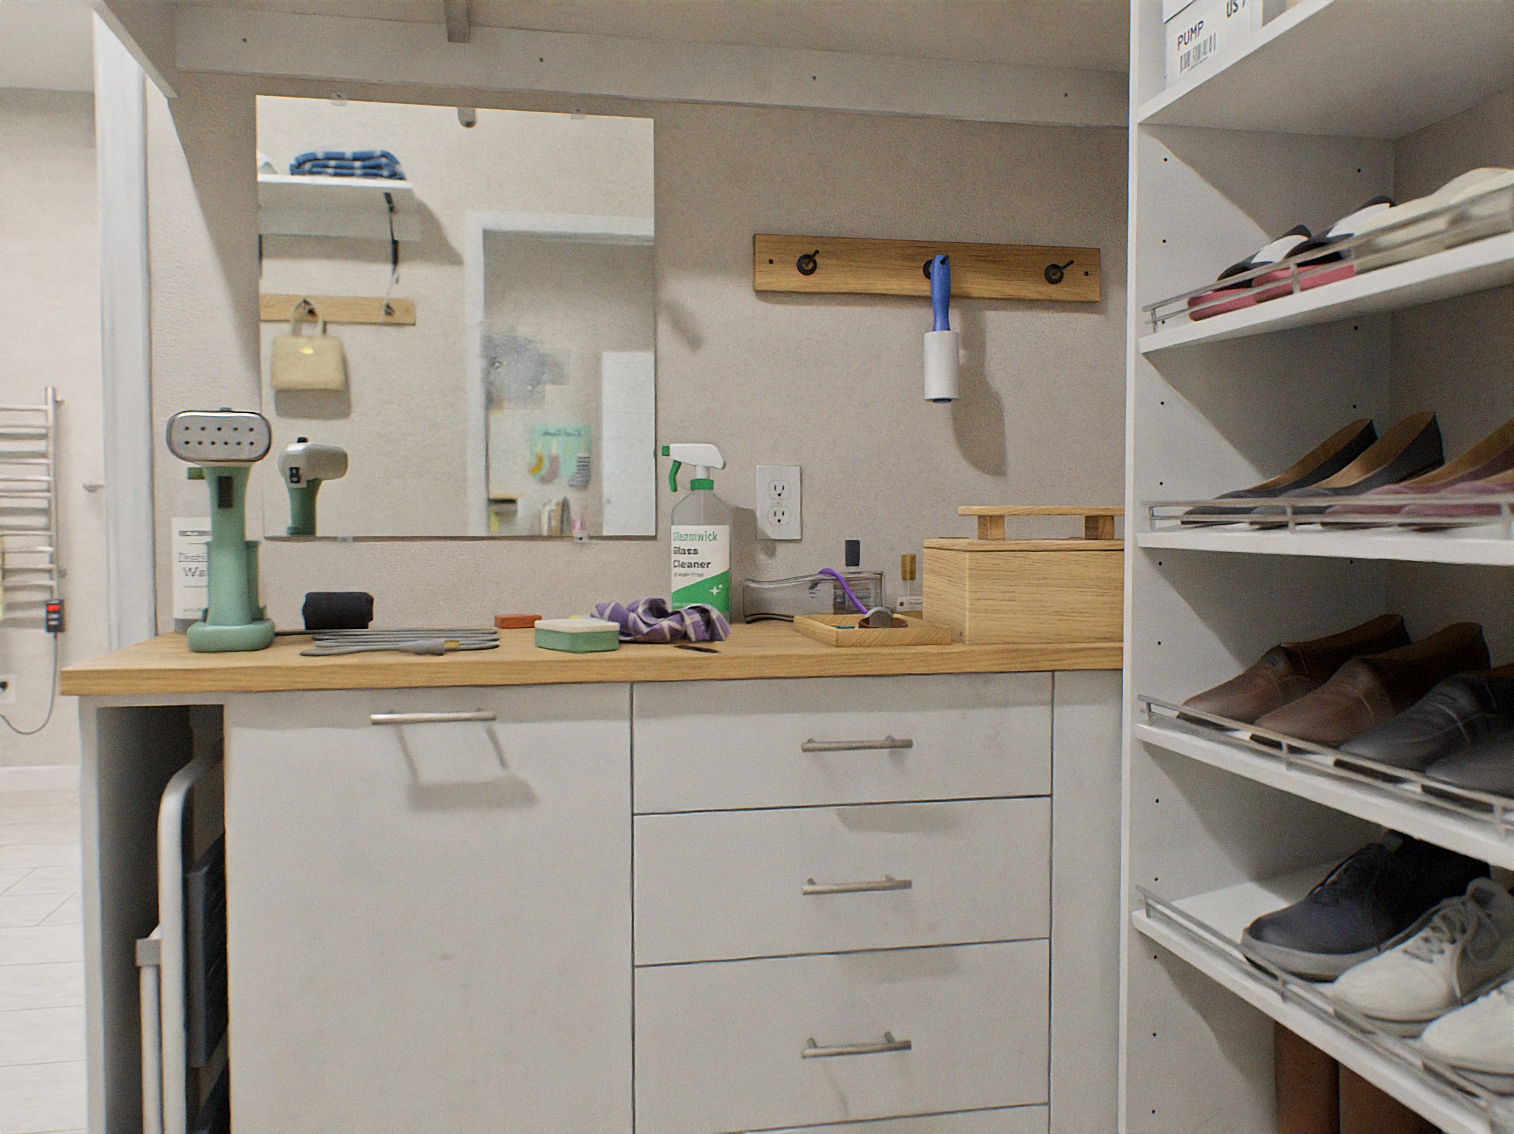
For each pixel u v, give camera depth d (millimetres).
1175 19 1433
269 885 1384
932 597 1700
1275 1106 1581
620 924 1460
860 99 1922
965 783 1534
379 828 1404
